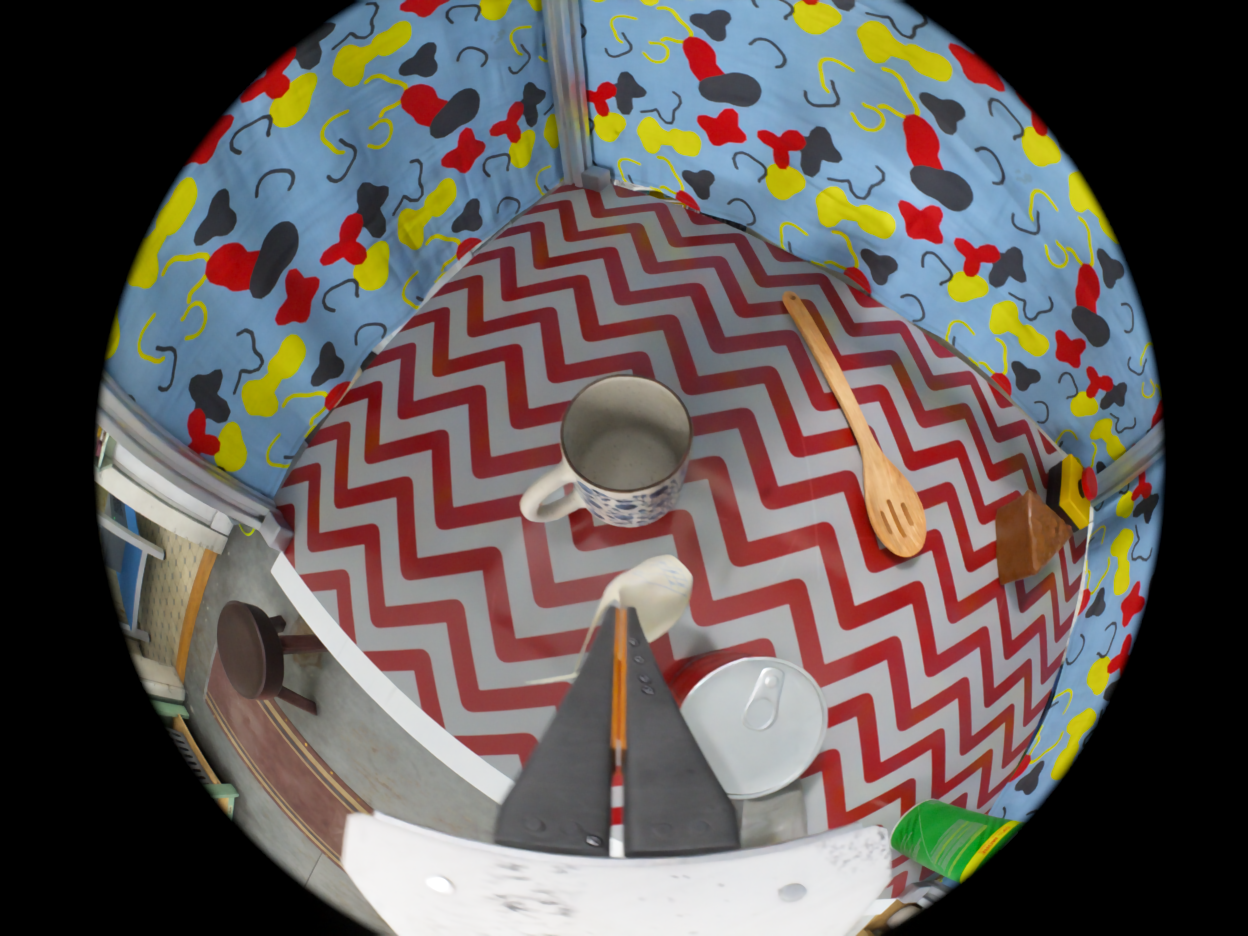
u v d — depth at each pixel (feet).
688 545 1.161
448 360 1.396
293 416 1.209
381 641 1.063
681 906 0.169
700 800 0.281
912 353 1.384
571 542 1.170
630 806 0.278
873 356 1.376
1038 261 0.800
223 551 4.098
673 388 1.332
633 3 0.826
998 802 0.675
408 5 0.484
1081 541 1.066
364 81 0.654
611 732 0.360
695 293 1.472
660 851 0.236
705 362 1.365
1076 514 0.967
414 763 3.321
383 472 1.253
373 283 1.236
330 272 1.068
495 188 1.471
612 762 0.333
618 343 1.397
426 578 1.135
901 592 1.084
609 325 1.425
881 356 1.376
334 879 2.244
